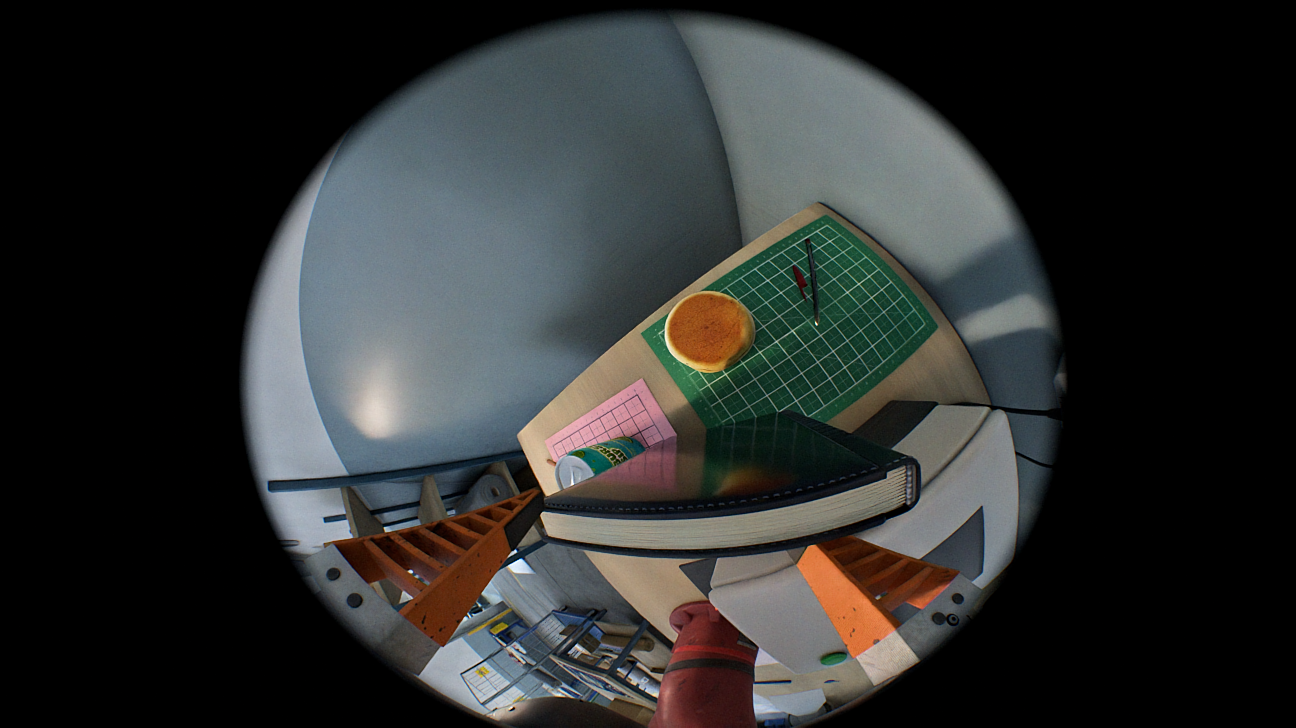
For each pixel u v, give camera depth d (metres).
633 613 1.206
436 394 0.413
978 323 0.081
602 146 0.179
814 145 0.117
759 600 0.079
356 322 0.151
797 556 0.051
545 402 0.824
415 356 0.294
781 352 0.232
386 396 0.292
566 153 0.169
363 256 0.102
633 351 0.314
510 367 0.527
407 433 0.425
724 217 0.426
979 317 0.076
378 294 0.159
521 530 0.059
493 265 0.273
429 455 0.594
